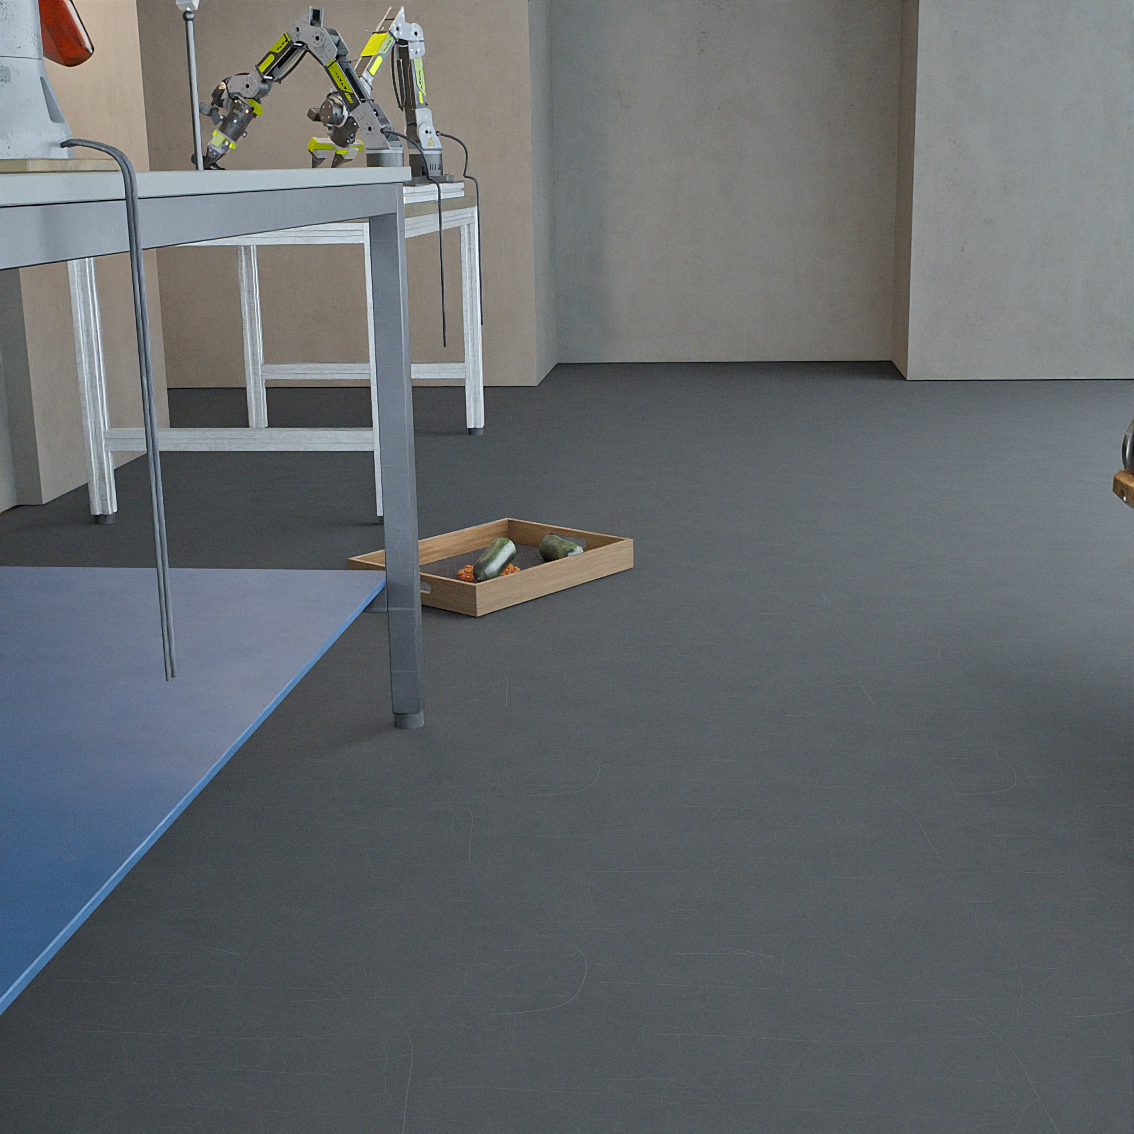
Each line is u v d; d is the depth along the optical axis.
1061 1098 1.449
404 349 2.295
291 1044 1.563
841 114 6.471
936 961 1.700
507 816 2.100
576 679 2.651
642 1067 1.511
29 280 4.024
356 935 1.782
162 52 5.973
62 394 4.226
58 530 3.834
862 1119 1.423
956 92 5.822
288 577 2.389
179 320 6.214
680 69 6.491
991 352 6.034
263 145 6.019
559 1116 1.436
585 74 6.533
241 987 1.674
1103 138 5.810
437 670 2.713
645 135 6.567
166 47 5.967
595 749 2.333
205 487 4.319
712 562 3.406
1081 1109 1.431
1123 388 5.799
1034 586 3.166
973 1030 1.564
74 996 1.662
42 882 1.377
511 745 2.356
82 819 1.509
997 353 6.033
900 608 3.031
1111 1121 1.413
